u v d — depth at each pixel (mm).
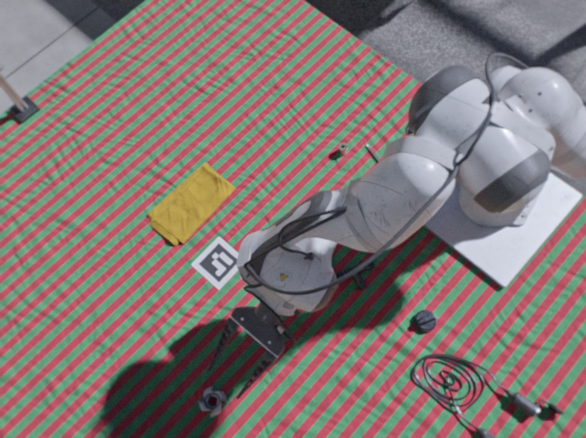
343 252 1334
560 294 1275
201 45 1584
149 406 1222
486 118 742
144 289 1321
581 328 1245
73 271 1346
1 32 2654
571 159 973
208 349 1262
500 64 2466
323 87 1514
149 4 1648
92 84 1549
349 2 2634
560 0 2582
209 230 1371
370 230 802
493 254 1300
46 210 1410
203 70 1552
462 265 1310
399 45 2529
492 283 1291
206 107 1506
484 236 1318
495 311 1267
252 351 1256
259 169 1429
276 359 1136
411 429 1182
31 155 1472
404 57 2503
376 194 774
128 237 1373
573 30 2516
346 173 1414
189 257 1347
